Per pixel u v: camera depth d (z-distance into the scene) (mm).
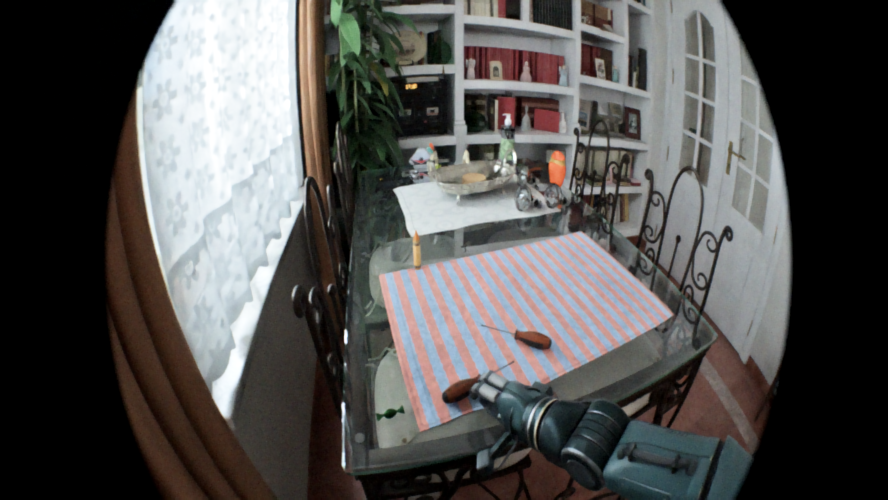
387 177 1410
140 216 203
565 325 669
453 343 638
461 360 603
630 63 2072
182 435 226
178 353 271
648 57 2033
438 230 1018
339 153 1069
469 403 525
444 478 505
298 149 1480
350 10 1362
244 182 725
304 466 1042
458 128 1939
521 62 2016
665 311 682
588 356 594
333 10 1075
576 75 1966
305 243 1566
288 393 1037
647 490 203
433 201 1203
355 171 1587
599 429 280
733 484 125
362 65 1294
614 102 2481
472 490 1124
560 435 316
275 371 942
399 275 824
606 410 291
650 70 2054
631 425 269
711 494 139
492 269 843
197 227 454
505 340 642
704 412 1201
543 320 685
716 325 1711
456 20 1689
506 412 394
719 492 133
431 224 1052
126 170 166
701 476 158
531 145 2496
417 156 1505
